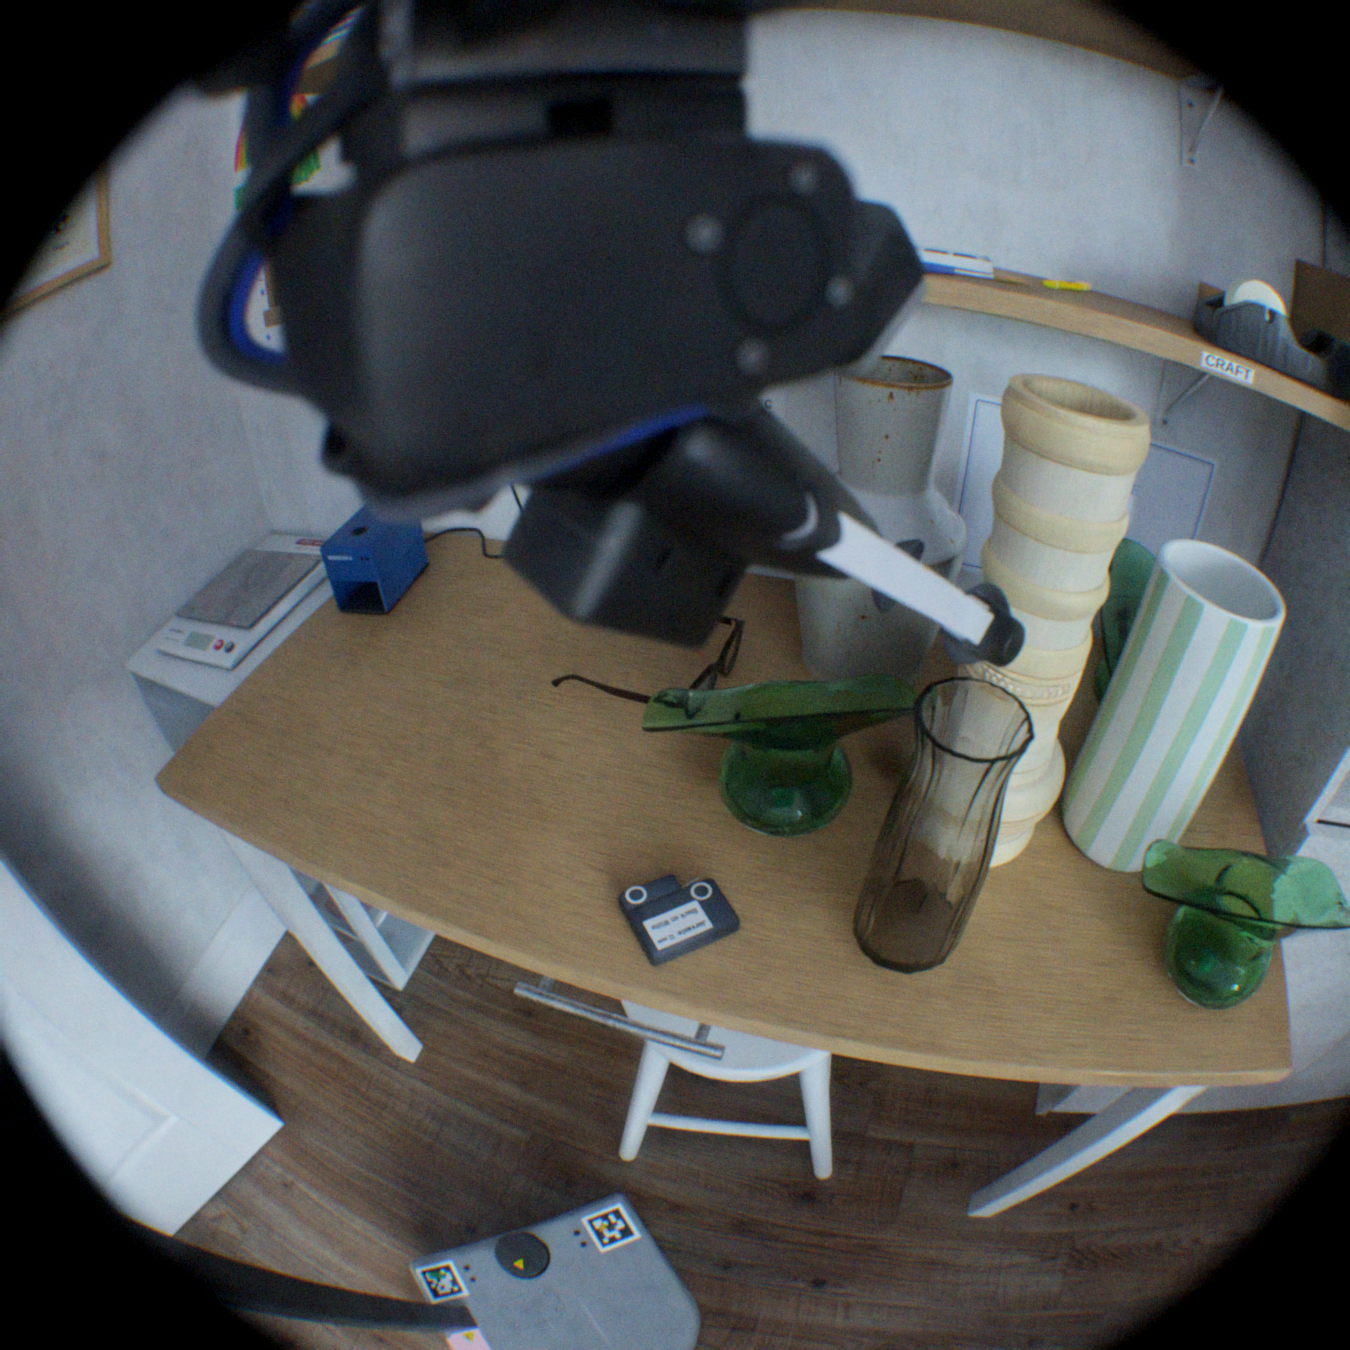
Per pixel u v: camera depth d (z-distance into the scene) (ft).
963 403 2.229
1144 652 1.412
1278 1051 1.148
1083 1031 1.341
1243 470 1.941
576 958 1.581
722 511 0.550
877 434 1.777
